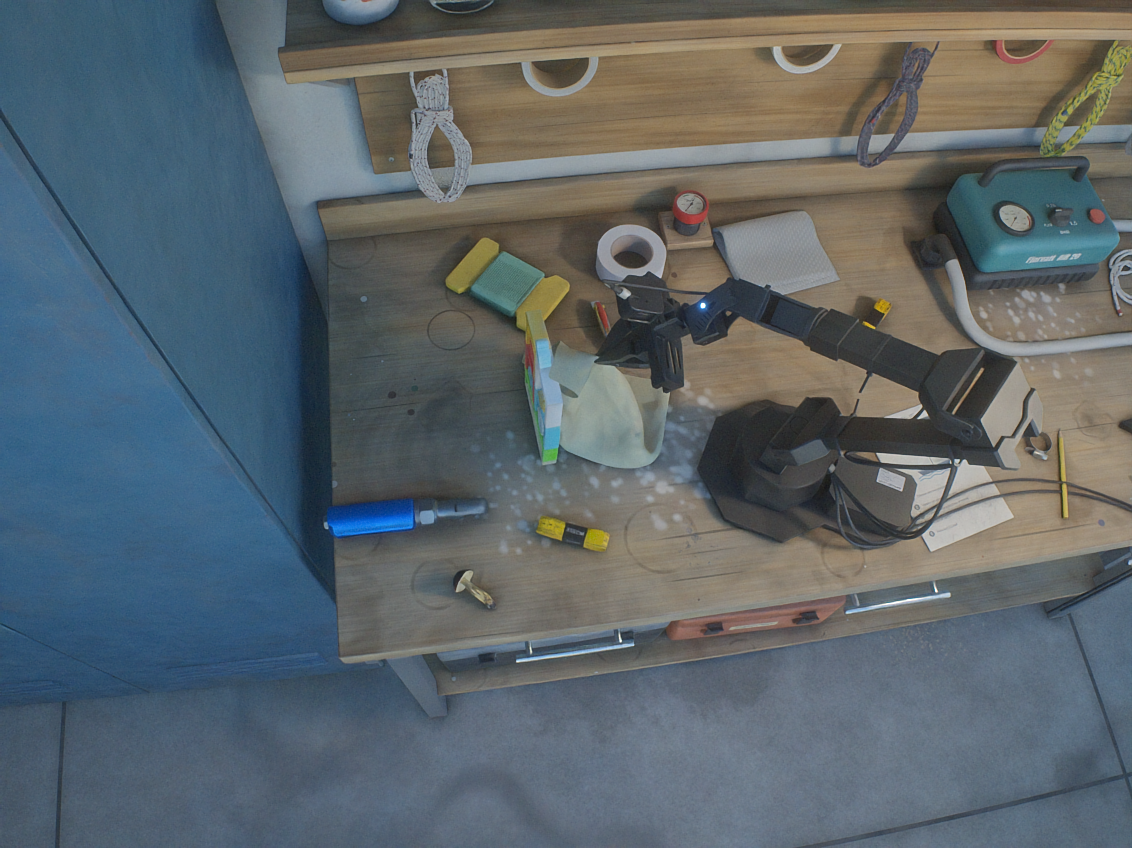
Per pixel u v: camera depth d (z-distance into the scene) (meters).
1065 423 1.286
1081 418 1.291
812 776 1.841
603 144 1.300
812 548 1.182
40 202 0.528
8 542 0.993
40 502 0.909
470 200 1.366
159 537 1.043
